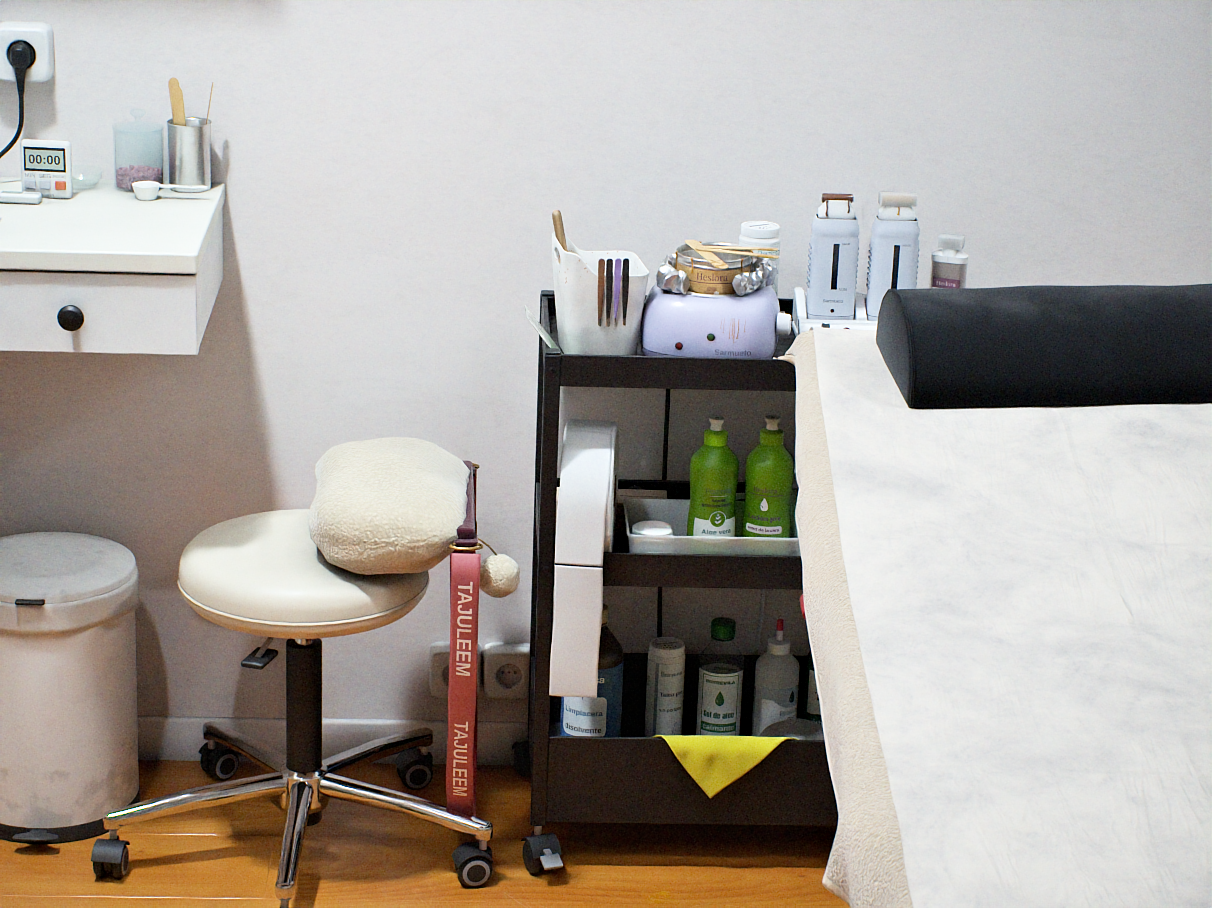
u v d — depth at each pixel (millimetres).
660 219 3914
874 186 3911
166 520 4032
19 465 3994
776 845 3954
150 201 3745
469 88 3840
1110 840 2375
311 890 3775
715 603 4111
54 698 3808
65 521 4026
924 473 3152
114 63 3808
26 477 4001
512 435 4011
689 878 3848
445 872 3839
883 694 2646
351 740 4151
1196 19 3851
